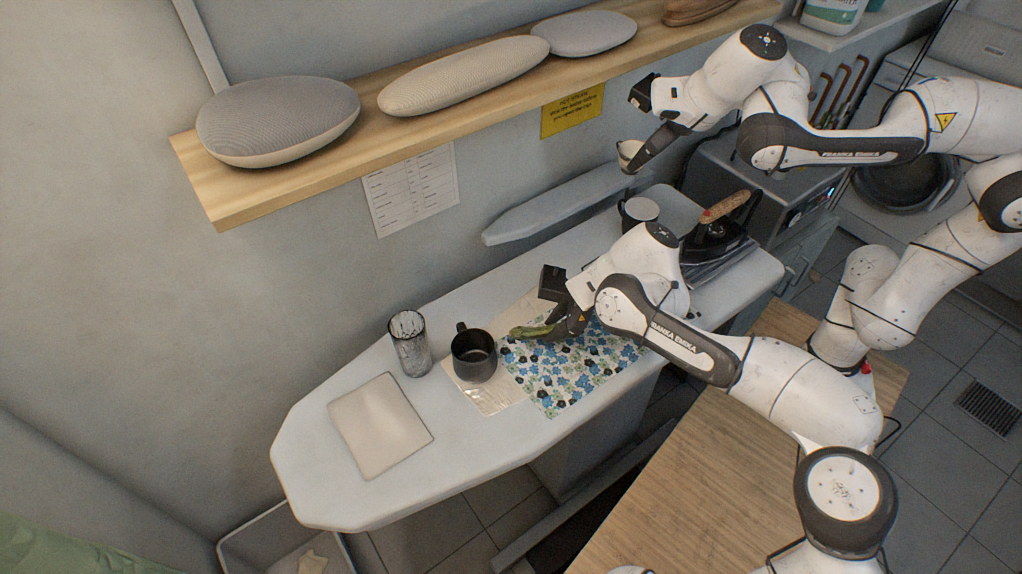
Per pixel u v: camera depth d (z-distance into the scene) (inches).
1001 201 30.35
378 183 42.35
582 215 63.59
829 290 96.84
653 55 38.32
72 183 29.54
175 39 28.25
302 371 51.09
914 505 71.43
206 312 40.31
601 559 41.82
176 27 27.94
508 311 48.43
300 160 29.42
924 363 86.44
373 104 33.30
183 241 35.66
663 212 57.47
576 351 45.50
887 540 68.51
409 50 36.84
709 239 50.41
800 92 31.07
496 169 49.65
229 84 31.27
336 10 32.28
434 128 31.51
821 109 87.07
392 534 69.10
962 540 68.47
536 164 52.64
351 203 42.10
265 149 26.87
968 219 35.21
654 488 45.51
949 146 30.56
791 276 65.43
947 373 85.17
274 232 39.52
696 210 57.69
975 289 94.07
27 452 35.16
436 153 43.99
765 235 60.51
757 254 53.29
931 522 69.95
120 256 33.72
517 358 45.04
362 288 48.89
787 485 45.66
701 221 47.74
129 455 44.56
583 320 39.74
